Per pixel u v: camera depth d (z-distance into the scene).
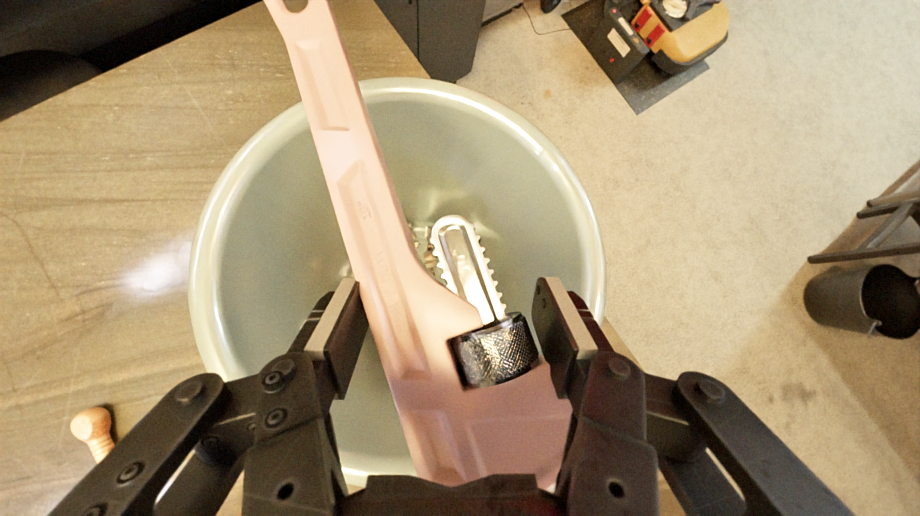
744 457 0.054
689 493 0.066
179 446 0.057
